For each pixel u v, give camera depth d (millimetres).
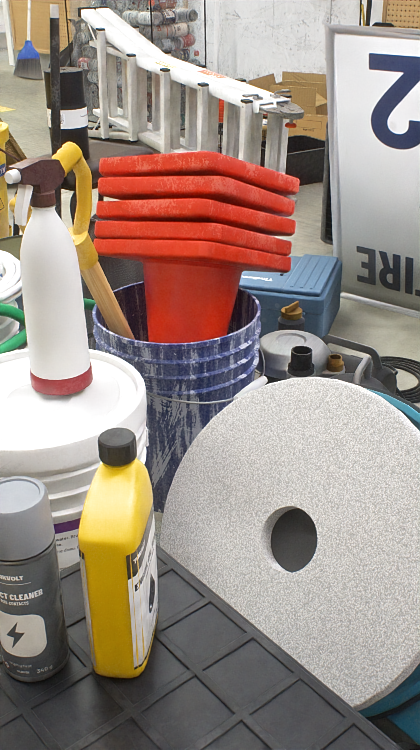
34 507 739
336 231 2324
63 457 1071
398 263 2250
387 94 2009
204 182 1346
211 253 1345
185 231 1365
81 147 2294
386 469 1012
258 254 1448
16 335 1485
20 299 2027
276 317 2123
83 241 1244
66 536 1142
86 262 1274
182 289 1443
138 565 763
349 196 2235
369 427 1038
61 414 1153
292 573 1053
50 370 1165
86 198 1230
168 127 3664
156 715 785
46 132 4549
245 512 1114
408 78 1955
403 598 963
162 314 1466
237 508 1123
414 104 1979
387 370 1754
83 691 811
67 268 1113
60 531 1134
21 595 768
